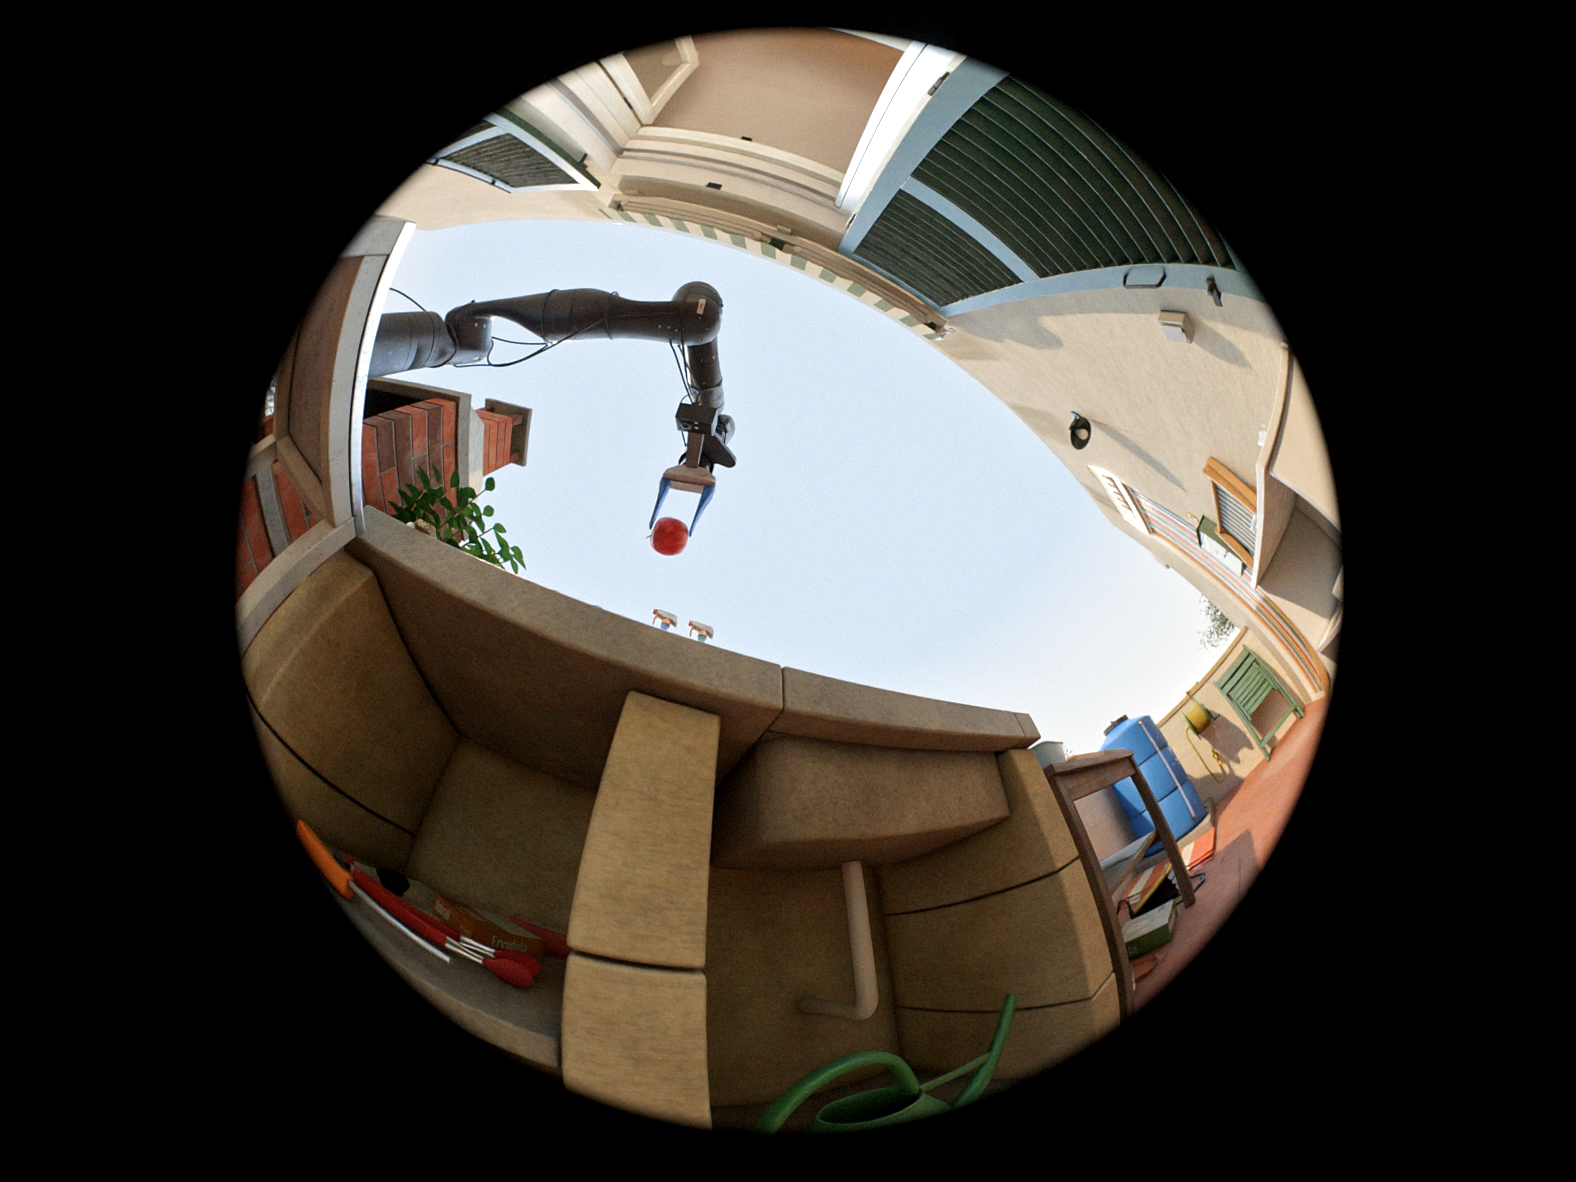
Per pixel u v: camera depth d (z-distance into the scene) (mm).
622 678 310
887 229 667
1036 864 316
